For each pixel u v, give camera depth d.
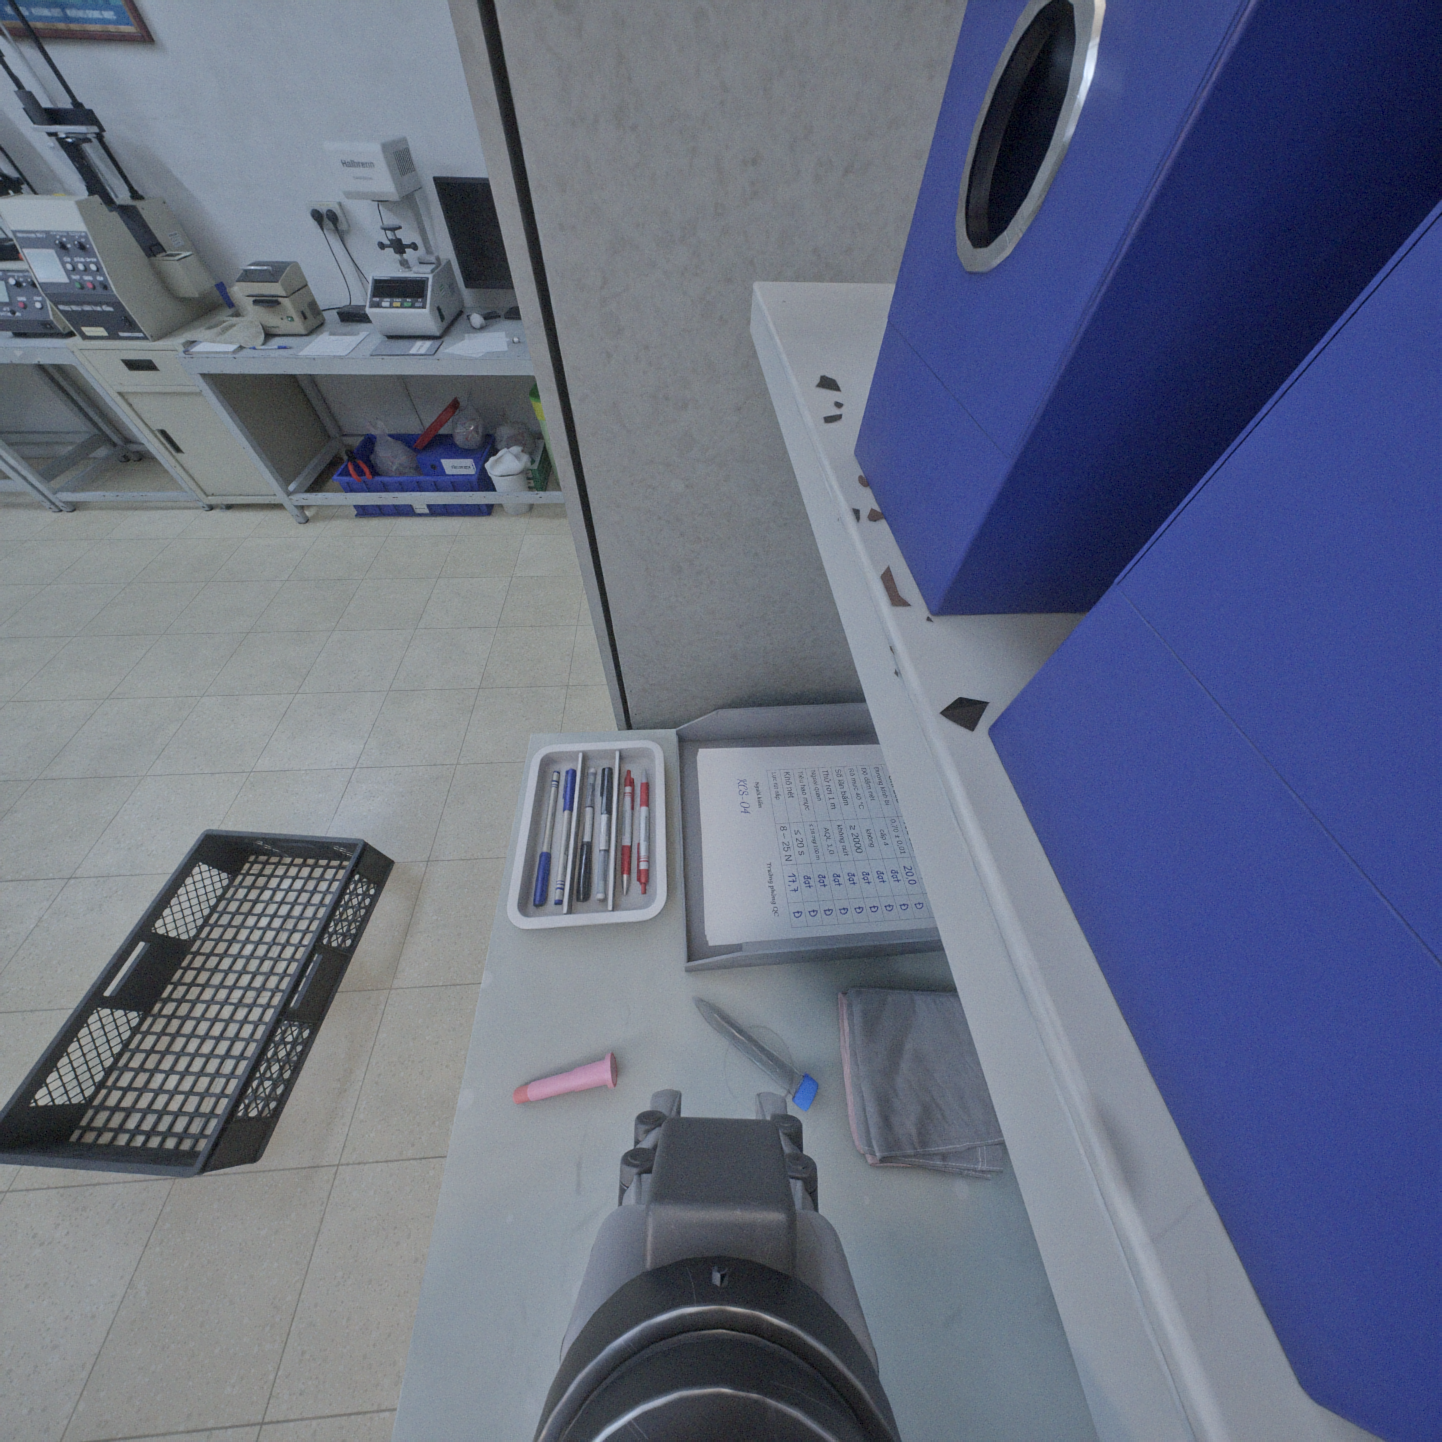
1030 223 0.069
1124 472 0.077
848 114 0.241
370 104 1.656
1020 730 0.074
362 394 2.344
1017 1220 0.357
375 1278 0.857
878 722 0.106
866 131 0.245
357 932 1.182
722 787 0.557
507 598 1.933
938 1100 0.384
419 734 1.539
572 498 0.394
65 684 1.622
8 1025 1.061
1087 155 0.059
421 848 1.320
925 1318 0.328
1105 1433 0.051
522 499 2.167
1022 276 0.071
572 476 0.380
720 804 0.545
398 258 1.891
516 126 0.261
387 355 1.723
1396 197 0.053
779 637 0.535
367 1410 0.773
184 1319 0.824
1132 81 0.053
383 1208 0.908
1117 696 0.057
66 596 1.876
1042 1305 0.333
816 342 0.197
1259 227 0.054
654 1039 0.418
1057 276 0.064
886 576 0.107
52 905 1.210
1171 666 0.051
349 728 1.546
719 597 0.484
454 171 1.789
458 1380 0.308
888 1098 0.382
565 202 0.259
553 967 0.449
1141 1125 0.052
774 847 0.516
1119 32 0.054
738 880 0.495
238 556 2.048
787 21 0.218
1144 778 0.054
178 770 1.442
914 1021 0.415
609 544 0.428
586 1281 0.108
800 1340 0.085
